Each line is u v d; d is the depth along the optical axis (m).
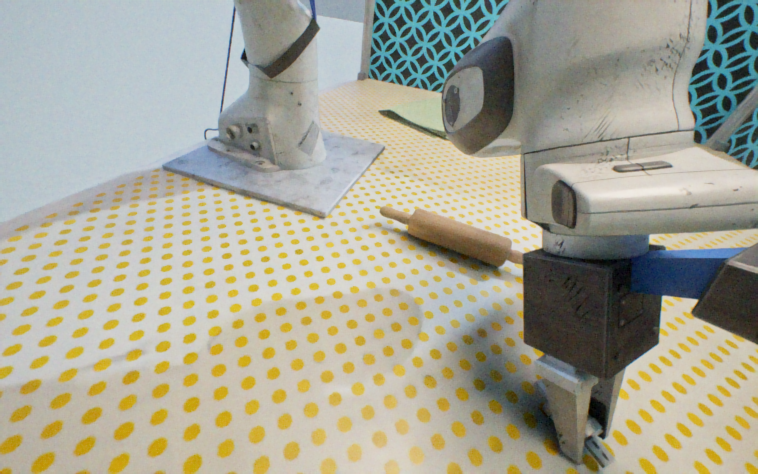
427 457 0.224
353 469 0.213
